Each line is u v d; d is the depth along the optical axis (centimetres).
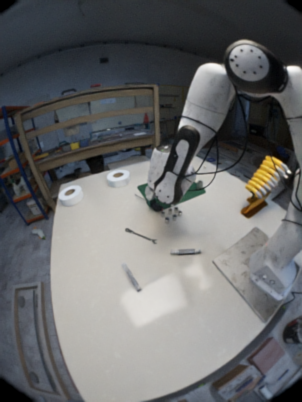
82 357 18.5
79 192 78.1
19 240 130.4
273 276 28.9
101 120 329.6
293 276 25.4
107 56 235.4
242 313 27.8
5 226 148.4
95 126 331.7
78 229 61.2
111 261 48.0
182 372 16.1
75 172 202.9
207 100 24.7
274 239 30.6
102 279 41.9
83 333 25.5
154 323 29.9
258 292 30.8
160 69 304.8
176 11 97.6
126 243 54.8
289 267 26.1
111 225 63.2
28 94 202.0
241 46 10.4
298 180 23.1
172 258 48.3
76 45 180.2
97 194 84.6
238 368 29.3
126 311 33.1
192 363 18.2
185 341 24.5
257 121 579.5
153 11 101.0
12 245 121.9
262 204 67.7
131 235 58.1
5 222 155.8
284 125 455.4
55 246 52.3
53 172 191.7
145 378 15.0
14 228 146.9
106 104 310.9
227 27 116.2
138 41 231.1
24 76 166.6
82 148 147.0
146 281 41.6
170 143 410.5
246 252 44.5
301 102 11.3
